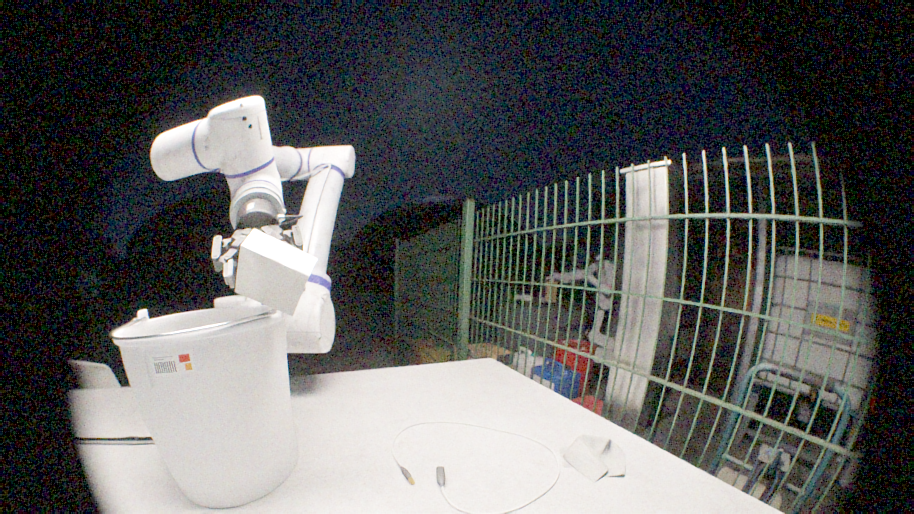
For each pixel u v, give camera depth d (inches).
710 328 175.90
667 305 23.47
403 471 17.06
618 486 15.98
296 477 15.07
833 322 31.96
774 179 48.14
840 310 7.86
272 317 12.85
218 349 9.76
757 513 10.25
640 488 15.47
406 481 16.57
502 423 25.05
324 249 27.11
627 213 24.58
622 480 16.55
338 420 23.25
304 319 23.22
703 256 141.90
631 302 25.80
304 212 26.04
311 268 11.01
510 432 23.24
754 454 52.31
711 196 88.66
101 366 19.58
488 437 22.61
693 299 138.70
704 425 73.15
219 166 11.50
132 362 6.96
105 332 142.57
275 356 13.74
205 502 9.96
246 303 21.99
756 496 22.41
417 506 14.46
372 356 139.10
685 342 142.94
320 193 25.97
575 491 15.92
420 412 26.35
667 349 122.09
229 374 10.43
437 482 16.40
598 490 15.81
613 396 28.55
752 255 151.58
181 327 13.89
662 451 19.46
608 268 104.67
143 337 6.58
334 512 12.94
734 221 81.70
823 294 34.31
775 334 48.38
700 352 169.35
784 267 43.70
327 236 27.57
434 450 20.35
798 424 60.52
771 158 35.37
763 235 46.53
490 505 14.90
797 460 43.26
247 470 11.62
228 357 10.29
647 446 20.45
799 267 39.80
